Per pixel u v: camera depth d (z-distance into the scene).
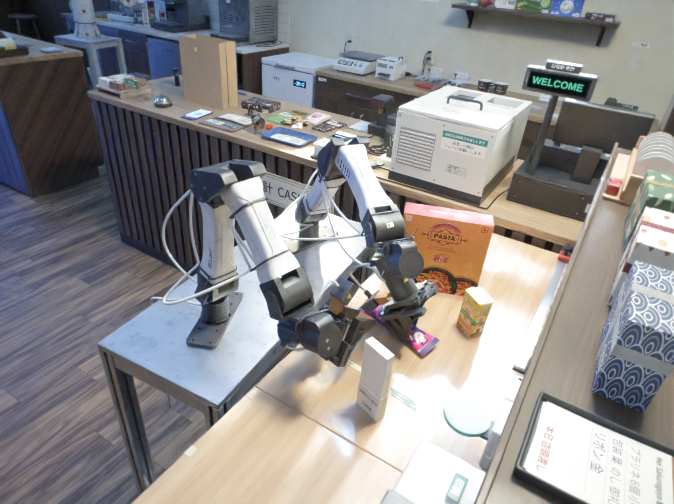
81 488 1.583
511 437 0.443
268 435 0.829
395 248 0.926
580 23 2.776
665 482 0.407
